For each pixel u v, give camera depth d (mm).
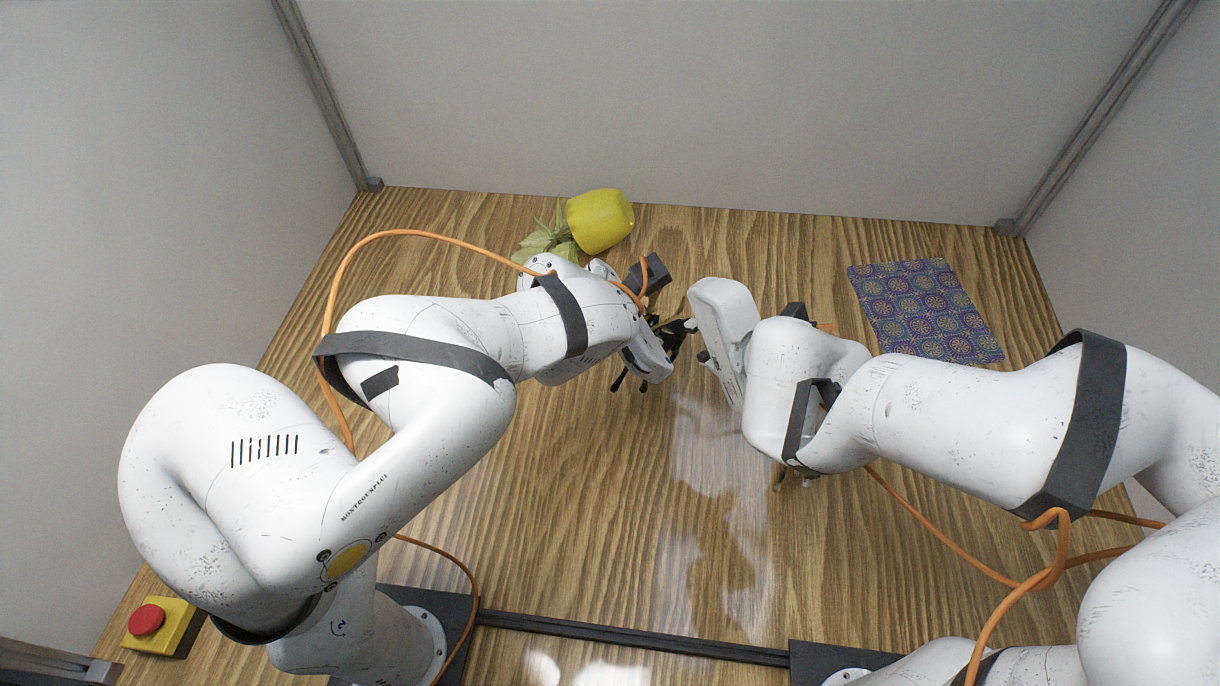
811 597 878
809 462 527
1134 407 345
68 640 823
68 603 818
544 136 1293
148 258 893
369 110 1298
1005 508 366
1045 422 340
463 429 389
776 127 1203
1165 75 959
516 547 933
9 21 684
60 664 790
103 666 824
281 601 455
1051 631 843
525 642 852
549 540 938
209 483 352
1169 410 350
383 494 358
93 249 807
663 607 876
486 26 1115
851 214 1353
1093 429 334
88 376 817
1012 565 898
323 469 357
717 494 976
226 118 1020
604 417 1067
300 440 368
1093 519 936
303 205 1251
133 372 886
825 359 598
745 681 817
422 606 860
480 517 963
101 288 824
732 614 867
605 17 1073
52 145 743
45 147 735
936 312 1186
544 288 561
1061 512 333
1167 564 305
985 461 356
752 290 1236
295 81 1190
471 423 393
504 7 1082
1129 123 1027
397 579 909
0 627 734
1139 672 282
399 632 692
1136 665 283
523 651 846
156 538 384
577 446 1034
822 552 917
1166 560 308
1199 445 350
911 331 1160
